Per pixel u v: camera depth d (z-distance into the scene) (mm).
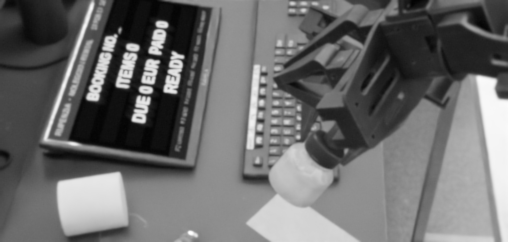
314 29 695
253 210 1027
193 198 1045
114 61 1186
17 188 1070
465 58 434
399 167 2178
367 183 1051
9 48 1276
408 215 2063
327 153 664
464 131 2261
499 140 1055
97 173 1083
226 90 1187
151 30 1244
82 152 1066
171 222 1019
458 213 2061
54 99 1121
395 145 2235
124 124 1102
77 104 1117
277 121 1112
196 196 1048
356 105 448
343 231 998
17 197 1059
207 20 1278
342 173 1065
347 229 1000
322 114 457
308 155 673
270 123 1116
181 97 1151
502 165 1025
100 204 966
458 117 2301
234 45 1258
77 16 1327
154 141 1087
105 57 1189
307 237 994
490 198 1021
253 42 1262
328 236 993
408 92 488
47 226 1023
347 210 1021
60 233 1015
